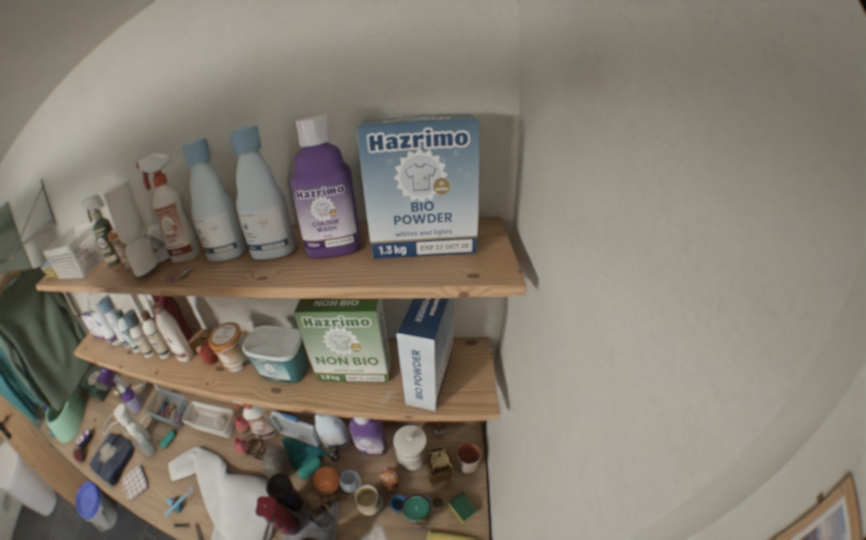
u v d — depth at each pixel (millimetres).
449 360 810
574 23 266
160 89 548
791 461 184
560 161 383
